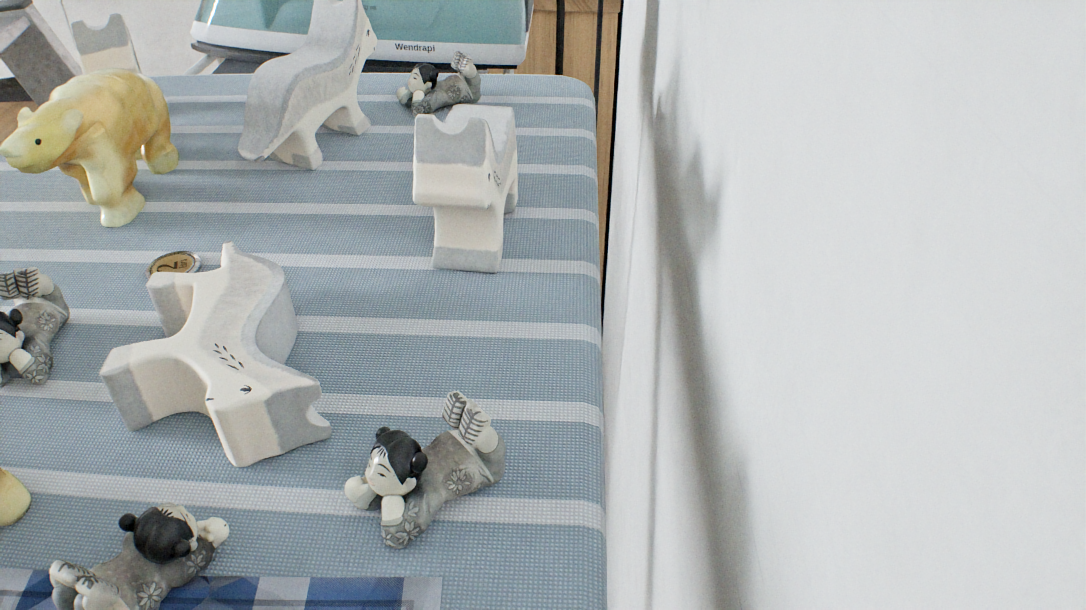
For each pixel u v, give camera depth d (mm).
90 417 281
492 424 282
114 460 266
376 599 227
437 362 308
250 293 293
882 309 144
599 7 831
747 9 263
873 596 142
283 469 265
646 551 533
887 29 143
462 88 481
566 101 496
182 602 224
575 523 249
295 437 268
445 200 309
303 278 349
